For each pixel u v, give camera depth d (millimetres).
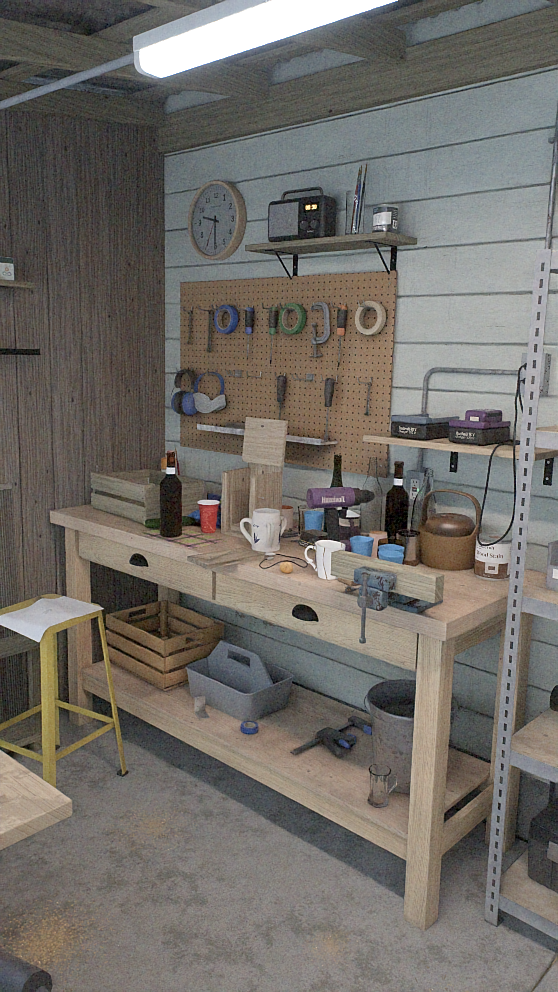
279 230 2792
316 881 2335
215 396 3261
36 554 3140
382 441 2460
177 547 2598
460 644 2124
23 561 3107
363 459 2784
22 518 3074
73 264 3085
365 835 2278
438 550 2380
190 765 2955
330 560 2242
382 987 1959
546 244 2265
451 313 2514
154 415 3484
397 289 2639
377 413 2721
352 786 2392
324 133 2767
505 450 2189
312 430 2928
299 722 2790
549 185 2260
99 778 2854
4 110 2802
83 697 3232
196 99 3170
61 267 3048
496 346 2424
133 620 3558
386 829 2223
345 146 2714
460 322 2497
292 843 2508
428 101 2485
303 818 2642
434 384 2586
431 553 2396
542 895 2157
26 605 2734
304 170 2863
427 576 1875
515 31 2237
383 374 2685
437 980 1986
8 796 1359
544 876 2186
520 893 2162
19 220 2897
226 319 3165
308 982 1968
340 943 2097
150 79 2485
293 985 1958
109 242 3198
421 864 2125
